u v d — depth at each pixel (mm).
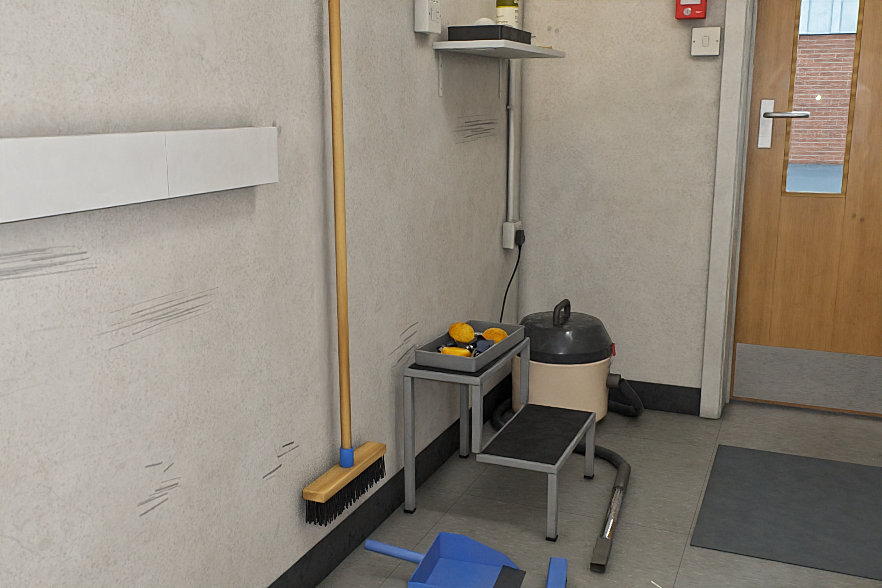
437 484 2489
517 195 3098
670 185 2915
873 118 2821
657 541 2162
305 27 1740
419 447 2456
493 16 2725
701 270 2929
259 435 1706
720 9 2749
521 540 2169
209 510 1576
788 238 2993
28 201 1094
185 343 1476
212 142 1420
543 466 2134
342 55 1883
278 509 1793
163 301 1417
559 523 2256
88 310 1268
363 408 2113
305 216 1797
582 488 2460
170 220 1416
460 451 2672
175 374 1459
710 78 2800
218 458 1589
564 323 2824
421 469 2475
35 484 1204
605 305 3083
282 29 1666
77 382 1260
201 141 1394
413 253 2311
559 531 2214
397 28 2117
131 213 1333
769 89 2925
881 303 2918
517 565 2052
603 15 2892
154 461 1428
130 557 1394
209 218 1509
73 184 1159
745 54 2746
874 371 2967
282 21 1664
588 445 2503
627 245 3011
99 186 1201
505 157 2943
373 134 2046
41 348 1195
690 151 2868
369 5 1977
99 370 1298
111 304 1310
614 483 2430
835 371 3016
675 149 2886
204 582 1580
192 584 1548
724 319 2919
